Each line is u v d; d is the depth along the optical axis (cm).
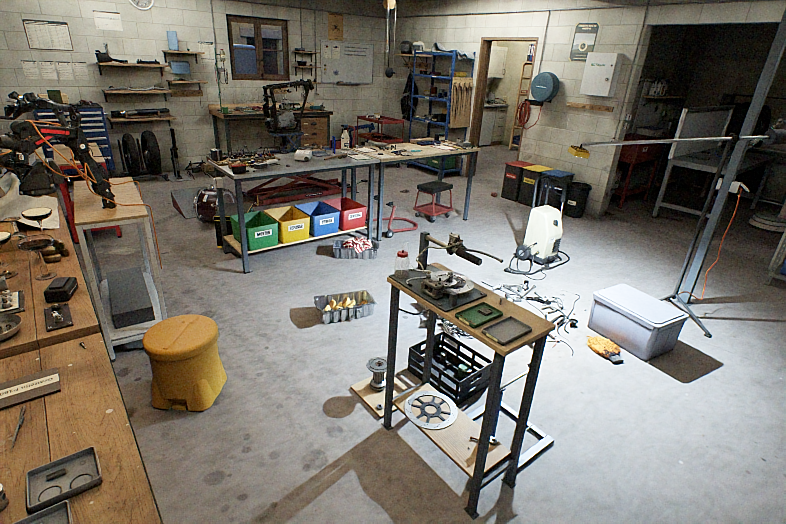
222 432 221.4
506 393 257.9
